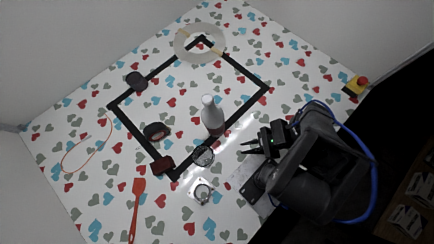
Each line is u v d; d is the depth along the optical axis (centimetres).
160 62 80.4
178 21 89.0
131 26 75.1
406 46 57.2
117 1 65.1
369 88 73.1
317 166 24.2
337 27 68.5
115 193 61.2
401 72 170.5
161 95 74.4
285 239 129.3
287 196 21.8
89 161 65.2
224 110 71.6
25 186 54.8
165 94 74.6
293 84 75.3
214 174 63.0
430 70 174.6
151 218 58.4
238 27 87.0
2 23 48.6
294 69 77.9
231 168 63.6
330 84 75.0
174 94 74.5
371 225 131.5
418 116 160.9
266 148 47.3
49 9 53.4
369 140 153.9
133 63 80.4
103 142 67.7
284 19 83.2
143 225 57.7
